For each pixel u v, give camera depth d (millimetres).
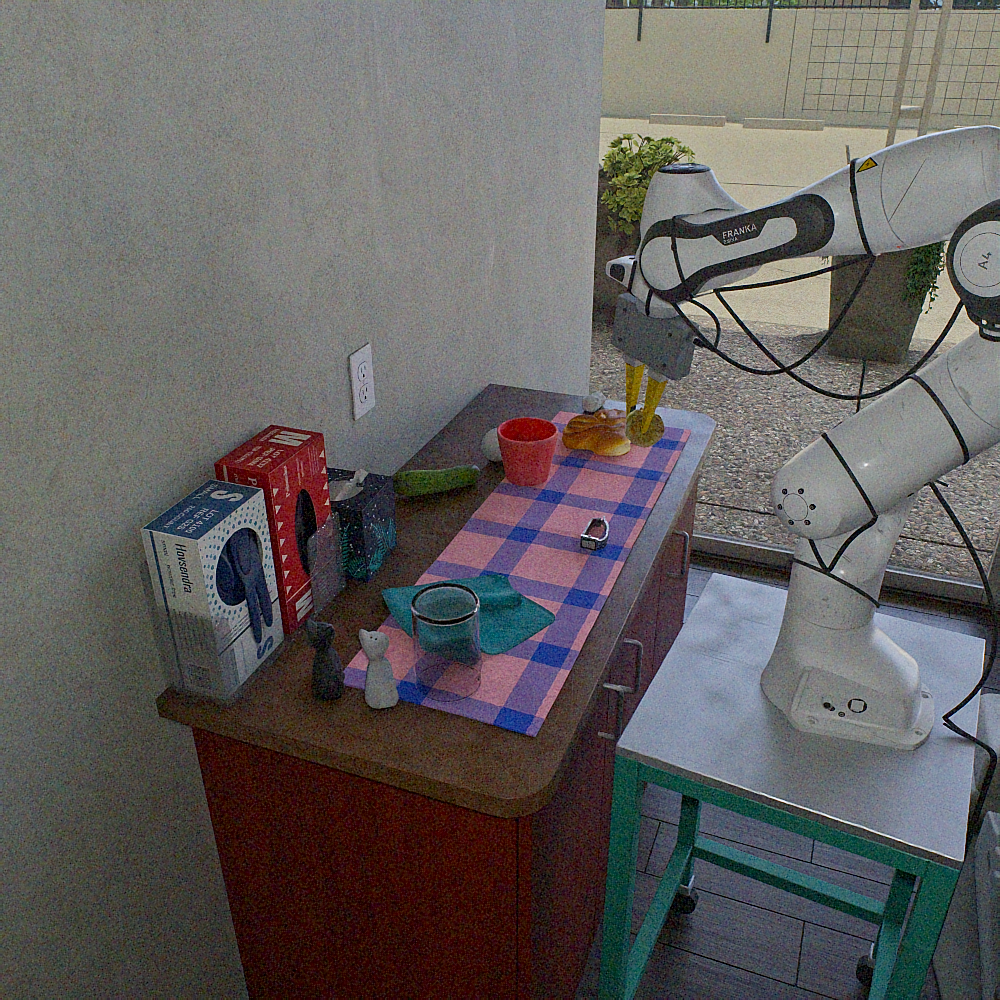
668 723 1253
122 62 987
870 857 1113
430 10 1593
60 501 1011
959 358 971
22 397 941
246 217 1225
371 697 1184
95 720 1120
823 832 1129
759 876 1778
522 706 1194
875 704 1216
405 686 1229
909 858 1088
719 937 1880
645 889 1981
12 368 923
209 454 1237
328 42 1330
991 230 854
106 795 1162
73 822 1115
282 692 1226
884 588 2936
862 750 1207
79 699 1089
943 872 1073
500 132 1966
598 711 1414
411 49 1555
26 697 1013
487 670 1256
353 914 1363
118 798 1184
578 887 1510
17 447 945
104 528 1079
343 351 1516
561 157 2359
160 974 1335
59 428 992
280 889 1403
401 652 1291
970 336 976
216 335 1209
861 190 996
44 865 1082
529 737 1150
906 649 1387
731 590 1524
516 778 1091
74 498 1029
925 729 1227
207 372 1204
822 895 1728
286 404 1388
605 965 1426
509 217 2097
